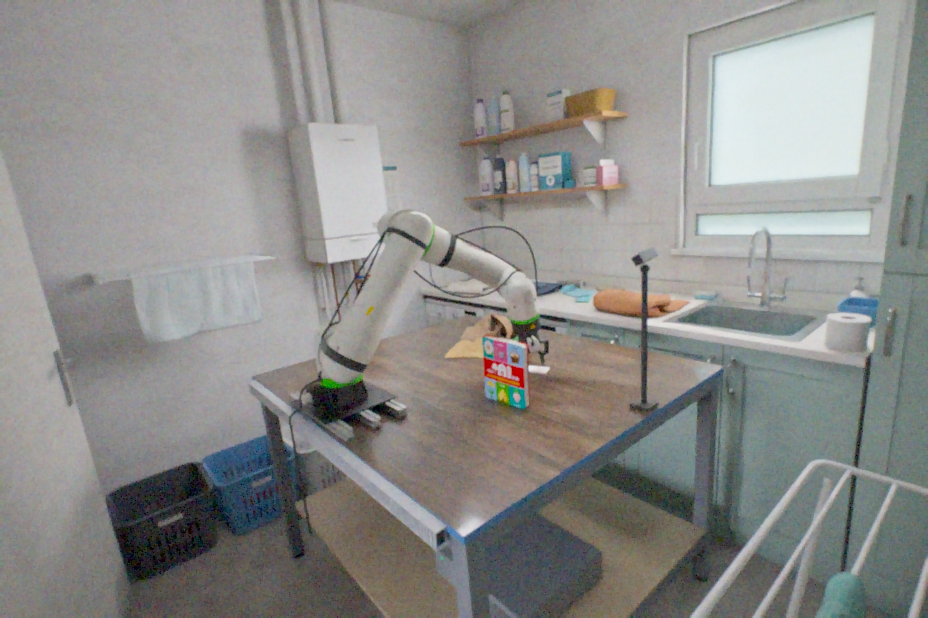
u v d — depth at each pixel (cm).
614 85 253.2
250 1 237.3
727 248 240.5
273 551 217.7
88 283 210.3
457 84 324.4
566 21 266.5
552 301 254.5
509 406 146.5
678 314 208.0
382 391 157.2
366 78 281.7
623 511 188.9
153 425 233.5
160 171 222.2
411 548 178.5
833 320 152.7
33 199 195.4
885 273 139.4
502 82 310.9
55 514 145.2
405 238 129.0
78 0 196.6
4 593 113.5
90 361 214.3
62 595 140.1
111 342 218.4
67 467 159.3
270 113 249.9
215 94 232.6
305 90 247.7
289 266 266.5
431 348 210.9
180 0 218.8
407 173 308.0
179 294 202.1
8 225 150.6
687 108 232.2
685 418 198.3
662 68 232.6
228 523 235.2
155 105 217.8
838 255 193.1
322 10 245.6
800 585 89.3
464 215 342.9
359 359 129.0
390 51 289.4
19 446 132.4
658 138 241.4
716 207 231.7
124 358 222.4
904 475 146.7
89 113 203.3
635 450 220.0
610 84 254.7
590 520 185.4
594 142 269.4
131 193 216.2
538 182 287.0
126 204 215.5
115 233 214.3
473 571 96.6
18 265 152.1
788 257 206.6
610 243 274.5
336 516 200.9
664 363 170.5
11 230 152.0
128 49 209.0
